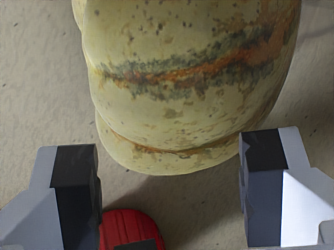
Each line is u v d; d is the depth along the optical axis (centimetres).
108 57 18.1
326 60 31.8
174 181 33.7
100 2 18.0
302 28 30.2
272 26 18.9
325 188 13.0
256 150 14.3
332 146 35.6
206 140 19.7
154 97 18.3
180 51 17.6
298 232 13.8
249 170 13.8
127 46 17.7
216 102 18.5
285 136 14.7
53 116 29.1
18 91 27.8
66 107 29.0
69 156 14.7
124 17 17.6
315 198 12.9
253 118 20.6
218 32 17.7
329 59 31.8
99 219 15.6
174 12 17.3
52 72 27.7
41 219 13.5
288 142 14.5
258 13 18.3
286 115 33.2
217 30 17.6
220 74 18.3
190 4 17.4
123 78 18.4
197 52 17.7
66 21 26.5
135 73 18.1
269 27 18.8
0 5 25.3
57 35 26.8
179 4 17.3
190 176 33.8
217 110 18.7
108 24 17.8
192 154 20.6
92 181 14.4
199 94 18.3
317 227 13.1
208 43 17.7
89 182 13.9
